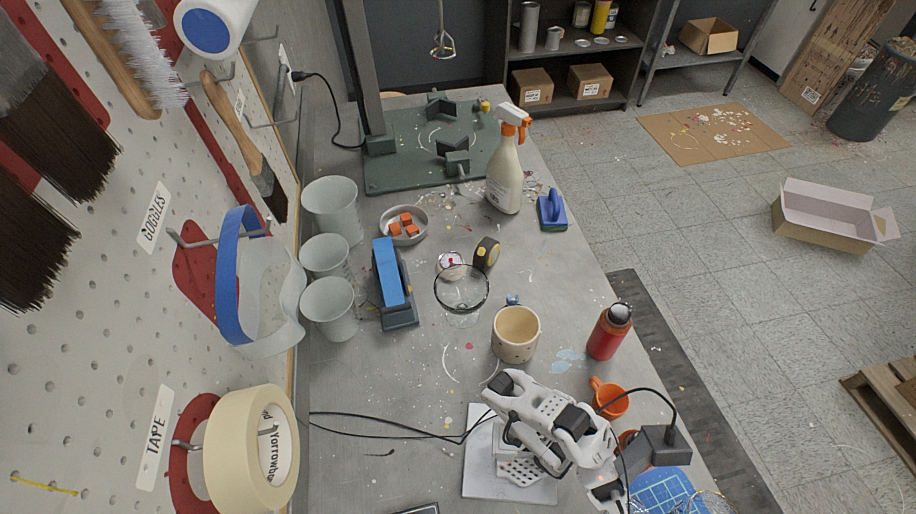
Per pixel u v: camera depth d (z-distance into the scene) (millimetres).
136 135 363
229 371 455
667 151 2589
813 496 1396
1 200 179
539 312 841
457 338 805
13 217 184
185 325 387
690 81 3143
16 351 222
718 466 1445
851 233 2152
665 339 1759
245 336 410
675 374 1661
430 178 1083
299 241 863
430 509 603
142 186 359
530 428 558
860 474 1437
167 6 460
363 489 640
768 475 1438
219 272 386
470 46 2798
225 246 397
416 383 748
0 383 210
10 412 212
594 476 481
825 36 2657
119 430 284
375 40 2632
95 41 267
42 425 229
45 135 207
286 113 1026
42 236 197
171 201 400
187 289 401
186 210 425
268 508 353
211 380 414
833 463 1461
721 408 1586
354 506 625
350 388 742
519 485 614
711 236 2145
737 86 3097
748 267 2016
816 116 2844
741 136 2690
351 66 968
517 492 622
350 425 701
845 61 2568
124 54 286
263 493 349
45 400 234
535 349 752
